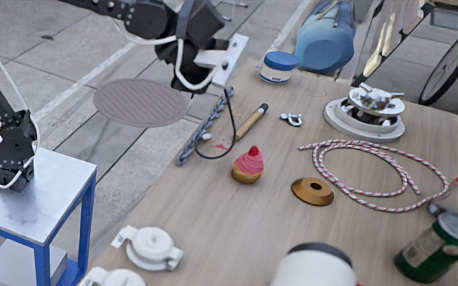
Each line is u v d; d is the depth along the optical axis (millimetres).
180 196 797
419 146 940
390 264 694
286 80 1122
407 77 2960
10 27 3378
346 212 780
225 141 931
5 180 1045
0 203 1015
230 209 776
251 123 955
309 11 2577
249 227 745
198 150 904
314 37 1870
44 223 972
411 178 857
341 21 1908
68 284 1442
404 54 3236
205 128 940
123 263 679
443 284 668
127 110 2530
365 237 736
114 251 696
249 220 757
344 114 971
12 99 2587
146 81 2802
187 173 847
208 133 951
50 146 2254
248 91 1095
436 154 920
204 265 681
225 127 971
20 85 2714
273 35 3423
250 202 791
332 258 530
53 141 2287
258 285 656
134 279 613
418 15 1549
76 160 1143
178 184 822
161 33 712
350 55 1858
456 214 626
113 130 2379
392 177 858
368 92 953
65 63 2955
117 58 3032
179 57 733
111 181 2064
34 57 3007
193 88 731
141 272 667
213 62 716
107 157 2199
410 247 663
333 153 911
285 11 3828
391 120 970
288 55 1116
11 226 962
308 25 1966
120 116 2477
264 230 741
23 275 1341
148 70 2916
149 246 659
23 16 3552
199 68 778
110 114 2498
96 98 2620
